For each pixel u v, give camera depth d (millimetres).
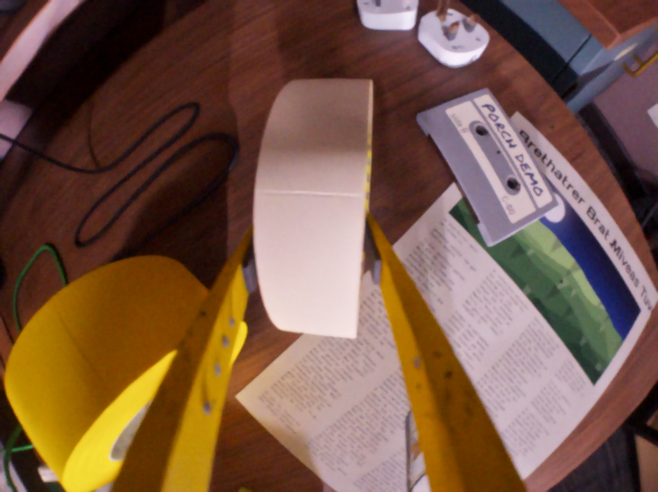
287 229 79
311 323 98
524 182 163
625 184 789
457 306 172
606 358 148
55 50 229
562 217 166
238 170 201
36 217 239
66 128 245
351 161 75
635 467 615
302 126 79
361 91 84
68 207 228
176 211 206
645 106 524
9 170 267
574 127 169
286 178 77
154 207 209
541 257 166
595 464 681
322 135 77
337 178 75
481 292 170
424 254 178
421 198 182
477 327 168
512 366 162
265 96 205
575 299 159
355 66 198
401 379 172
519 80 179
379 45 198
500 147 168
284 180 77
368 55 198
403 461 164
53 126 252
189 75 220
